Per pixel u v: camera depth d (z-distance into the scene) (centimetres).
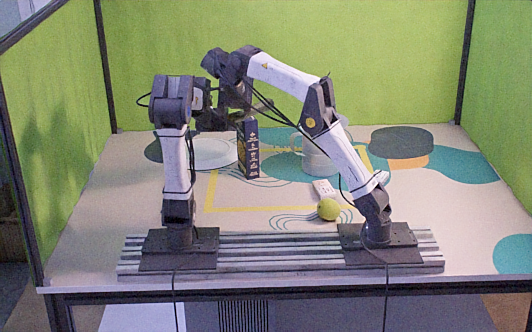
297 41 235.2
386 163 220.0
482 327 213.2
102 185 209.2
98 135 228.9
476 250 171.3
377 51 237.8
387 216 163.5
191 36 233.6
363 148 231.4
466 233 178.9
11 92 149.6
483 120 224.0
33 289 275.4
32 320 256.9
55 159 179.1
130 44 234.2
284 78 159.3
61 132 186.3
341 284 162.0
